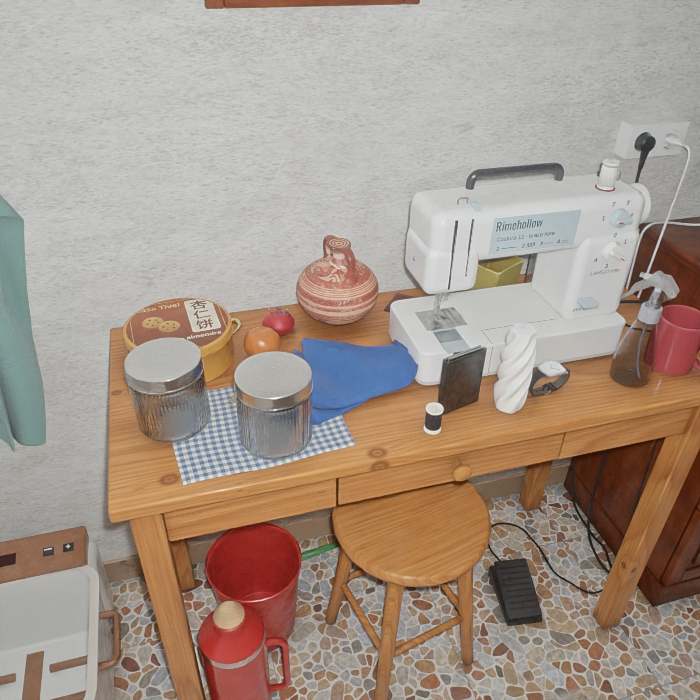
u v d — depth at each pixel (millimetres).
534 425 1025
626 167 1365
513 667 1479
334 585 1460
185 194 1136
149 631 1533
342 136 1156
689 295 1344
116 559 1604
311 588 1635
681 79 1282
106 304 1213
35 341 1215
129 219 1134
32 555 1384
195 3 975
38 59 960
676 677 1468
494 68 1162
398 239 1310
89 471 1427
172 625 1078
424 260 1002
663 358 1127
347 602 1605
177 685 1183
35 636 1450
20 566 1366
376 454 966
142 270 1194
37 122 1007
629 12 1173
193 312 1142
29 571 1361
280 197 1188
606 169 1024
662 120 1302
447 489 1314
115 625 1306
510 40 1142
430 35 1098
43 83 979
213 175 1131
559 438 1096
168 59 1008
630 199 1035
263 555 1551
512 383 1010
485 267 1352
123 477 920
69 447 1375
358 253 1302
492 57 1150
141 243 1164
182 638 1107
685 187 1440
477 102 1190
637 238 1074
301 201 1204
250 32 1019
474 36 1120
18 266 1121
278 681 1443
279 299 1312
